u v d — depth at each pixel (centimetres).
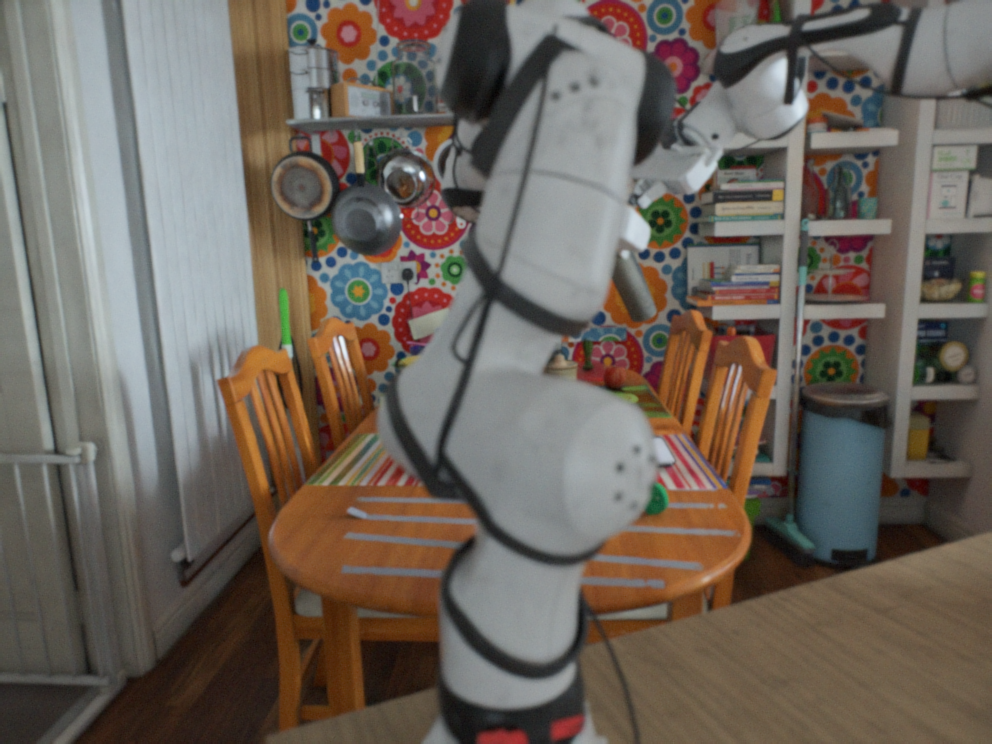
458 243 288.6
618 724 70.4
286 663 160.3
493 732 51.8
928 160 246.8
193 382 226.4
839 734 68.2
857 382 290.3
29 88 176.0
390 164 263.2
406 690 197.4
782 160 254.9
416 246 289.8
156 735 182.0
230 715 189.0
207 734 181.9
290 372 183.9
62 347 187.9
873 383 281.2
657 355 292.8
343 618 136.7
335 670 139.0
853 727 69.1
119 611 203.2
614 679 77.5
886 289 269.4
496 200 51.2
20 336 185.1
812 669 78.3
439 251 289.6
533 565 48.2
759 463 270.8
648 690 75.5
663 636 85.5
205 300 235.5
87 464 188.6
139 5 199.0
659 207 281.6
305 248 292.4
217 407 242.9
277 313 293.4
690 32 268.9
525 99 51.2
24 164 180.5
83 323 187.6
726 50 105.0
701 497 136.2
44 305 187.2
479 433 48.0
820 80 269.6
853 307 259.6
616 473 43.5
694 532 120.4
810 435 260.7
